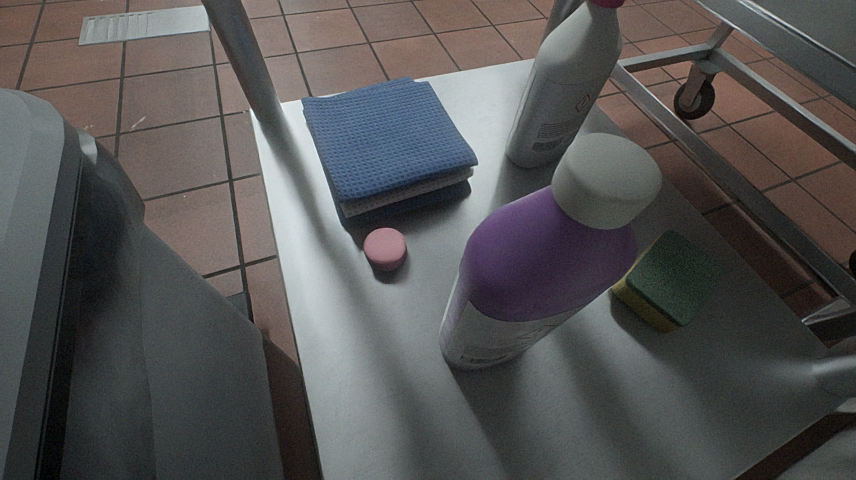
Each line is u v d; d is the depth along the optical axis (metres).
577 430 0.284
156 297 0.188
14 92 0.141
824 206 0.764
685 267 0.339
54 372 0.109
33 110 0.135
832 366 0.313
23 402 0.090
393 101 0.404
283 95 0.810
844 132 0.917
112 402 0.122
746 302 0.360
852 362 0.299
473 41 1.002
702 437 0.289
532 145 0.400
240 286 0.557
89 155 0.156
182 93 0.785
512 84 0.528
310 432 0.452
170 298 0.202
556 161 0.448
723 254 0.391
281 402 0.362
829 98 0.999
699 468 0.277
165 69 0.824
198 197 0.641
